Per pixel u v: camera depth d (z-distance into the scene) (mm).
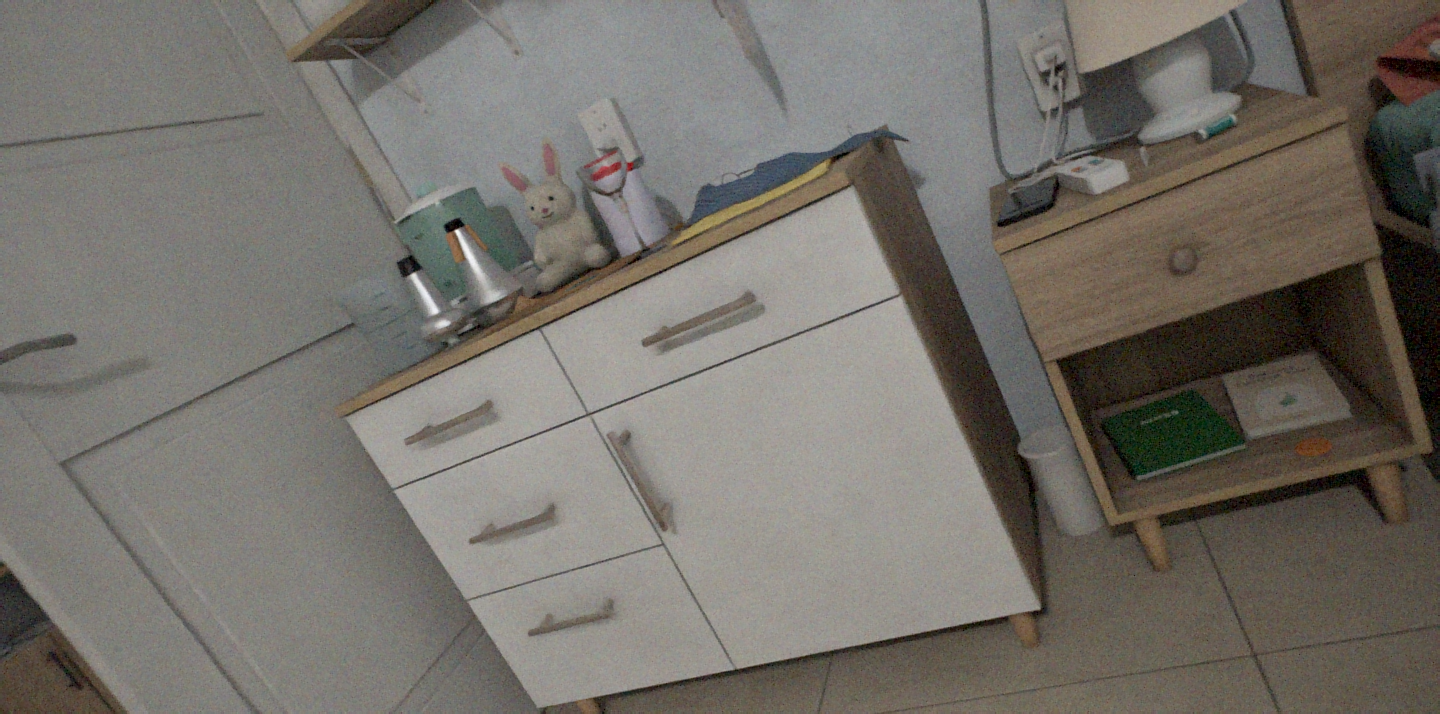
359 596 1351
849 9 1304
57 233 1131
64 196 1156
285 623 1228
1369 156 1140
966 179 1356
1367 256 909
